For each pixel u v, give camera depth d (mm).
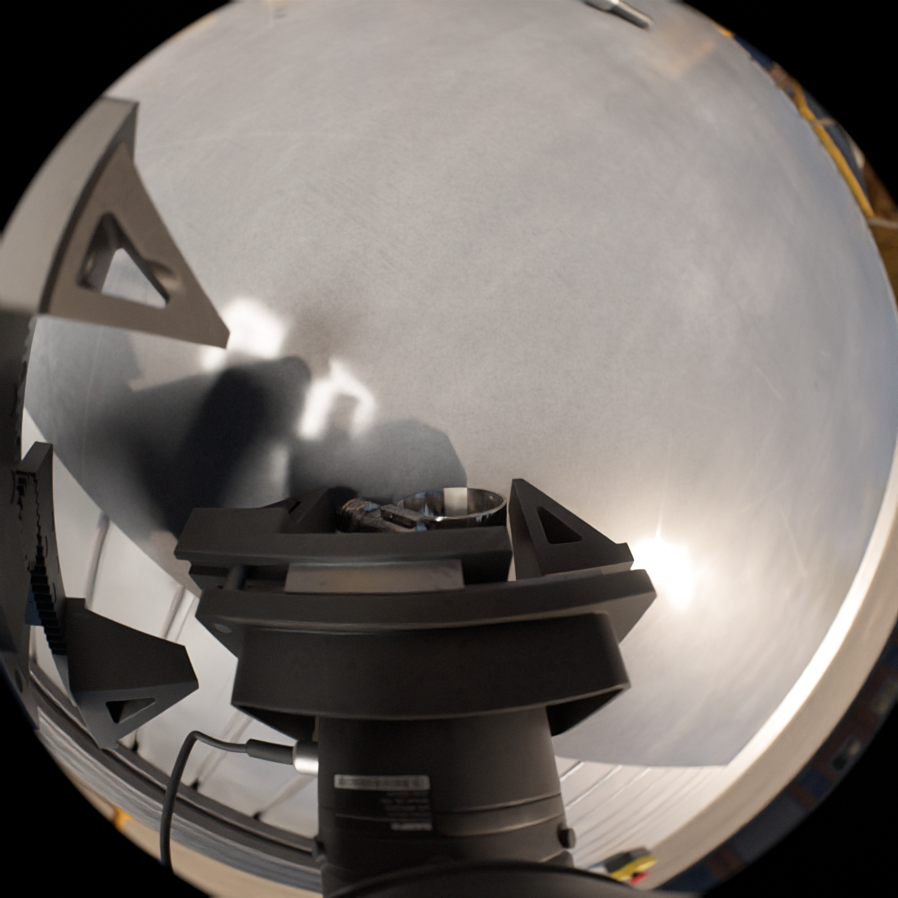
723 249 176
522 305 157
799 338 202
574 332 164
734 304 182
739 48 155
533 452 168
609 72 143
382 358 150
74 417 120
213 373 136
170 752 153
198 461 140
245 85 107
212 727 157
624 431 176
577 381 167
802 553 240
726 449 194
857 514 277
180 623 158
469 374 157
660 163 159
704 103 159
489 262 152
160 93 90
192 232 122
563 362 165
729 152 169
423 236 145
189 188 116
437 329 152
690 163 163
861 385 244
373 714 55
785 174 185
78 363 116
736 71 159
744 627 232
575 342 164
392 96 128
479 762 51
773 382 198
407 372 152
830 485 240
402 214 141
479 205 147
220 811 157
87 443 124
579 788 228
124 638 73
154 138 101
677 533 194
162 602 143
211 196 120
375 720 57
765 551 221
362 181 135
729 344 184
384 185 137
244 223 127
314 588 75
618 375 171
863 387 247
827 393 221
